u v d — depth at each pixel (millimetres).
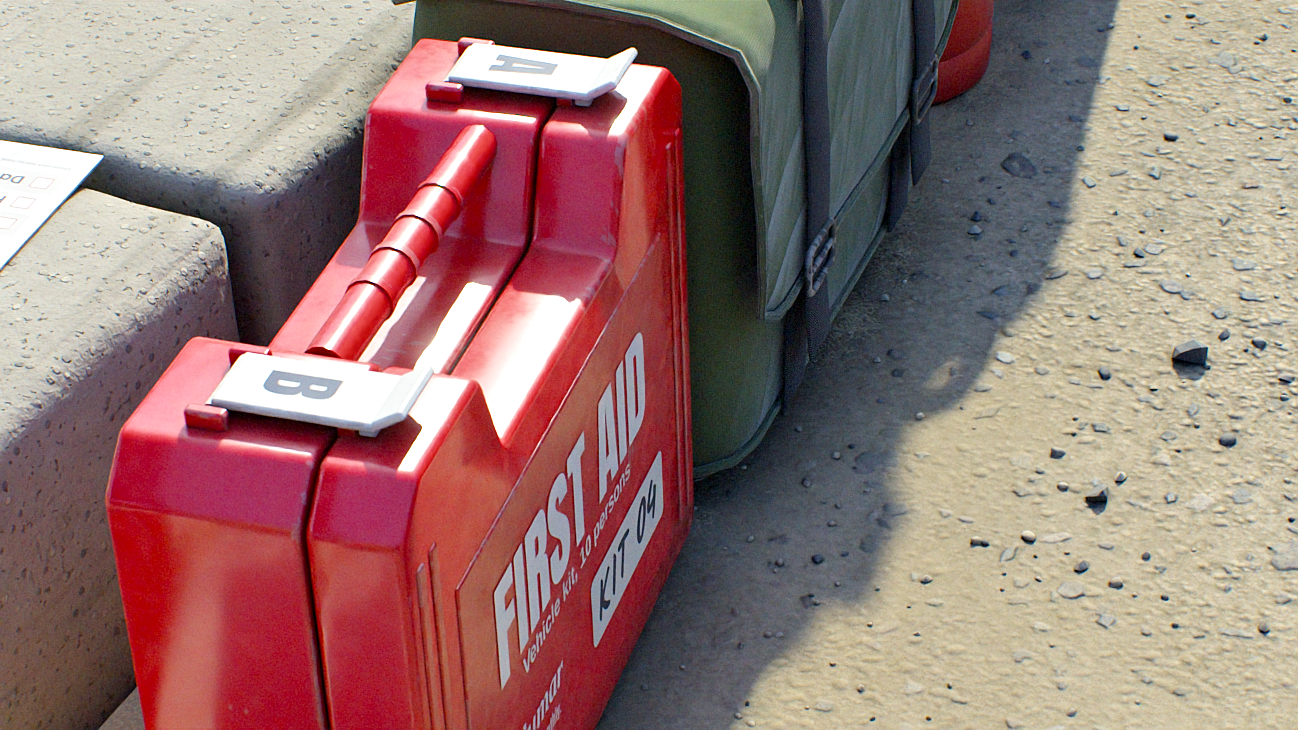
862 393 1480
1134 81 1732
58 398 1206
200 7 1466
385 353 1129
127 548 1026
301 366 1033
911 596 1346
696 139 1290
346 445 1007
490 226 1194
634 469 1253
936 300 1547
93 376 1228
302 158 1351
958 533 1383
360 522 993
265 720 1054
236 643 1036
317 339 1063
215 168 1337
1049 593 1344
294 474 1002
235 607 1026
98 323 1236
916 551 1373
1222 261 1569
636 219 1204
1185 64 1747
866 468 1428
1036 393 1475
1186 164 1652
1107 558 1364
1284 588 1342
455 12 1299
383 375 1026
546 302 1155
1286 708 1275
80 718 1274
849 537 1384
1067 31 1786
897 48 1472
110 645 1284
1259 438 1437
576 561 1187
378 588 1000
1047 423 1453
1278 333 1511
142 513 1014
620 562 1251
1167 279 1556
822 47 1336
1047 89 1728
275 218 1335
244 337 1367
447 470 1020
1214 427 1446
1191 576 1351
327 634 1020
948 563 1365
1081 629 1323
